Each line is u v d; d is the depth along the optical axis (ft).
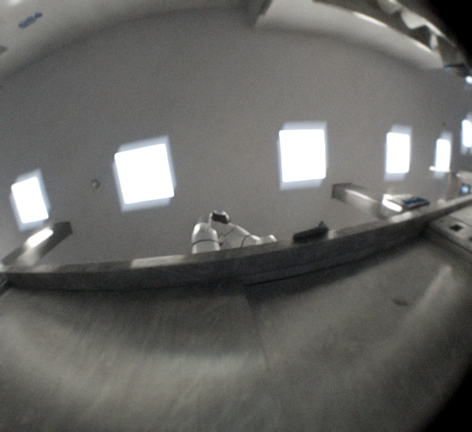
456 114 5.170
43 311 1.087
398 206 3.663
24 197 6.821
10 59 3.853
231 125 6.235
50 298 1.237
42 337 0.855
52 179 6.628
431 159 6.404
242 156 6.591
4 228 7.291
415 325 0.592
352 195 5.818
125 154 6.476
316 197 7.114
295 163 6.685
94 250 7.690
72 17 3.506
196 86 5.770
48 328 0.935
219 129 6.277
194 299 1.176
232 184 6.911
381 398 0.375
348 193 6.034
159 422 0.479
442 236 1.036
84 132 6.119
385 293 0.897
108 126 6.104
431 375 0.308
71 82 5.423
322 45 5.059
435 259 0.932
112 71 5.432
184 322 1.002
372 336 0.679
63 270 1.338
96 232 7.420
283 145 6.471
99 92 5.666
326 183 6.928
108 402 0.546
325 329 0.836
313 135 6.330
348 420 0.363
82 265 1.397
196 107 6.016
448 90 4.715
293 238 1.378
